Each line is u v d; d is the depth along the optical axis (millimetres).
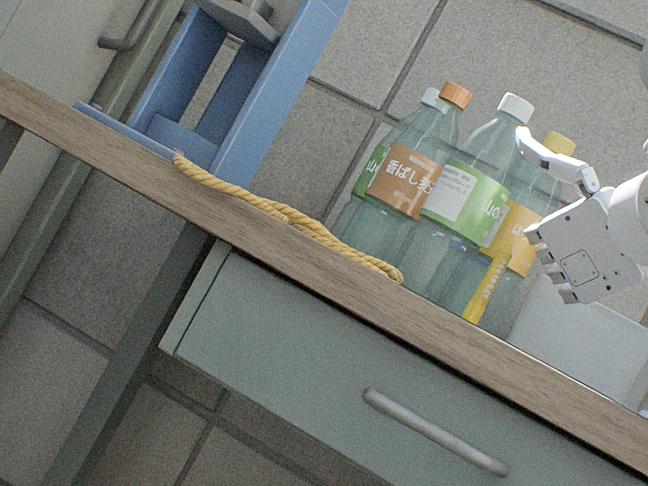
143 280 1964
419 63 1906
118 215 1995
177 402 1915
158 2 1947
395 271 1452
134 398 1934
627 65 1821
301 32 1571
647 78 973
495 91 1867
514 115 1530
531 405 1213
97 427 1858
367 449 1269
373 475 1267
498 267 1473
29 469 1959
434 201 1520
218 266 1352
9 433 1979
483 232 1521
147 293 1875
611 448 1187
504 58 1872
